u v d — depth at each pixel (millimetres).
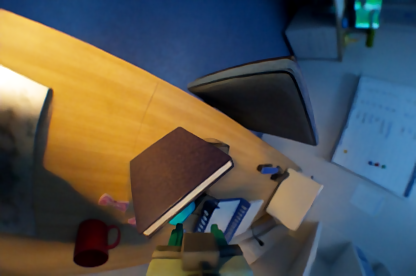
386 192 738
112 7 297
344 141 1036
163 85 231
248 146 529
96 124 169
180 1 496
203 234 116
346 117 1047
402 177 654
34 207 101
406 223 573
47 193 122
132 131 228
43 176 112
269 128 530
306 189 821
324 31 846
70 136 138
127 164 245
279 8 967
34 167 96
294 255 896
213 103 487
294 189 875
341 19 666
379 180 786
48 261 121
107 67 141
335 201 1025
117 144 214
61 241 152
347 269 592
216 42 828
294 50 1328
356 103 972
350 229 881
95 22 288
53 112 103
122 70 162
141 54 557
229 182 545
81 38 285
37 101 74
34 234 96
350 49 1000
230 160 171
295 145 1379
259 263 703
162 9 469
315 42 1040
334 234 947
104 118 176
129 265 333
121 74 165
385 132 782
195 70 853
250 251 716
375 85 837
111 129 194
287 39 1248
